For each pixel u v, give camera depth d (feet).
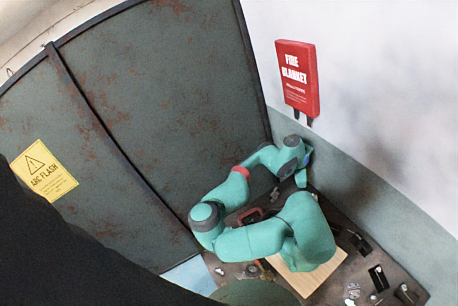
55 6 7.012
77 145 2.528
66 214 2.900
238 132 3.824
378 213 2.259
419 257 1.699
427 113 1.152
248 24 2.748
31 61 1.661
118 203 3.343
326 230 1.729
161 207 3.791
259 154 2.861
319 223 1.784
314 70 2.080
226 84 3.216
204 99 3.175
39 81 1.856
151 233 4.093
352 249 2.518
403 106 1.353
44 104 2.023
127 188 3.292
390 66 1.287
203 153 3.692
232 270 2.861
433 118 1.114
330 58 1.853
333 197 3.196
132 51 2.320
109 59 2.225
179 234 4.521
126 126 2.788
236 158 4.132
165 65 2.628
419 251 1.684
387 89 1.431
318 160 3.106
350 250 2.519
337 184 2.915
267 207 3.527
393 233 2.086
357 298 1.988
